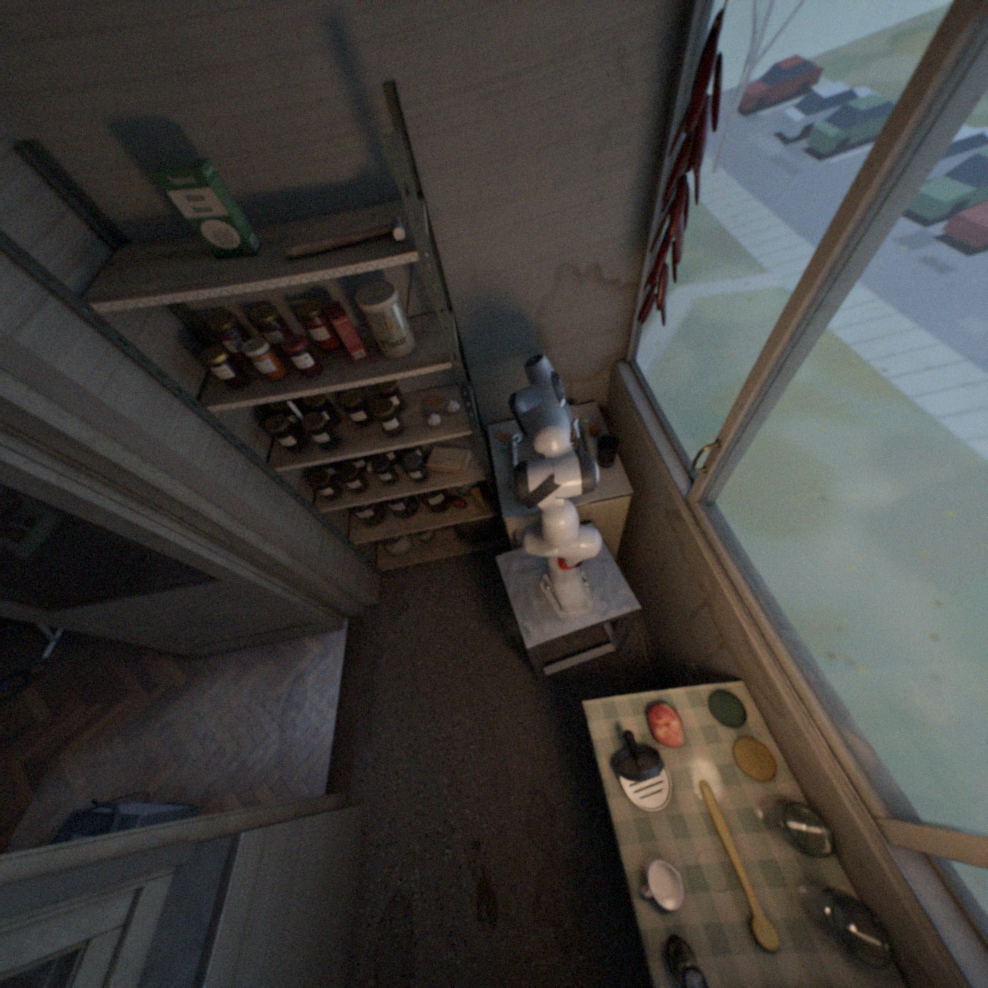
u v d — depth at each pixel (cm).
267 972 127.1
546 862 167.3
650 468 150.1
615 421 182.8
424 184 116.4
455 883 168.6
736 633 114.3
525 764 184.1
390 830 180.3
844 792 90.7
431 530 238.9
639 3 99.6
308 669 223.5
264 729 210.9
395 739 197.7
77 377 102.2
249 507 146.7
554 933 158.1
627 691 193.3
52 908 90.5
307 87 101.5
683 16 102.3
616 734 112.2
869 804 86.0
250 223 119.6
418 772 189.1
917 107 54.5
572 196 123.6
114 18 93.5
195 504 134.7
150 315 126.1
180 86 100.3
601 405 193.2
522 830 173.1
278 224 118.6
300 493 169.5
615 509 163.6
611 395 181.7
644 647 202.1
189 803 199.9
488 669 207.6
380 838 179.6
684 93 109.0
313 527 182.6
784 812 100.9
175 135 105.9
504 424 187.3
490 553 244.9
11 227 99.1
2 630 261.5
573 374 175.2
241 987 118.5
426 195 118.3
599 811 172.6
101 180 111.5
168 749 214.3
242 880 121.3
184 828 116.1
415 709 203.2
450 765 188.4
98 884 93.9
